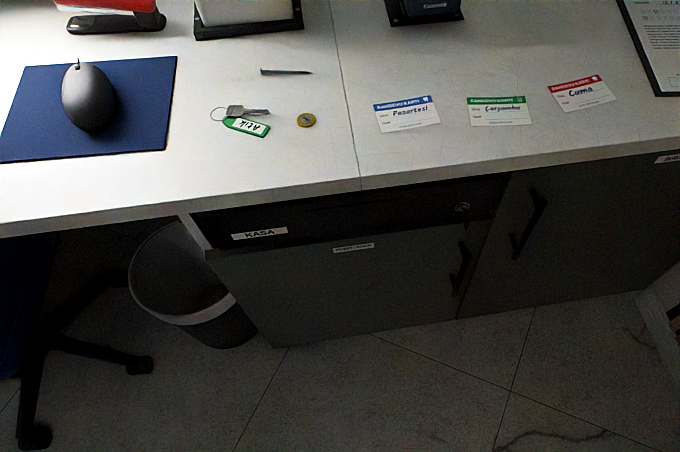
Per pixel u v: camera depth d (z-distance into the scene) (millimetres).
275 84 651
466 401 1182
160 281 1113
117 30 691
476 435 1145
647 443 1142
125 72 653
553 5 742
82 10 669
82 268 1340
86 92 585
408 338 1257
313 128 614
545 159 613
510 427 1155
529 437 1144
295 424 1150
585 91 653
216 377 1201
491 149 602
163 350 1232
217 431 1140
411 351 1240
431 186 628
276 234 667
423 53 685
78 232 1395
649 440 1146
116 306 1287
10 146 589
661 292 1217
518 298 1121
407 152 598
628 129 622
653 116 633
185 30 701
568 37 707
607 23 724
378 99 641
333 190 594
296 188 577
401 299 996
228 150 595
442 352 1240
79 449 1116
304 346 1242
